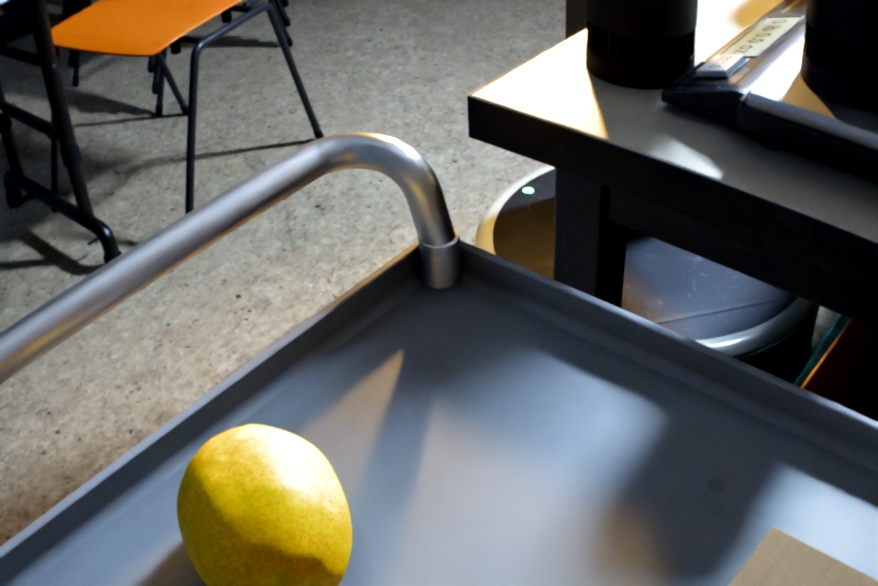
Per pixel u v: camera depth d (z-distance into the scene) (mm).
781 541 374
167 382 1780
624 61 653
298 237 2133
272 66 2865
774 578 360
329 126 2532
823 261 532
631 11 617
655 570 428
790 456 476
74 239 2182
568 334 561
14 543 423
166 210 2254
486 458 489
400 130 2494
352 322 572
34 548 433
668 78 646
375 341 564
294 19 3164
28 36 3309
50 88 1836
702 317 1448
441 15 3114
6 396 1761
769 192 543
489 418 512
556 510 460
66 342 1884
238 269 2051
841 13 510
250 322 1909
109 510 465
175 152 2477
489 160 2353
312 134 2503
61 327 458
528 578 429
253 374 520
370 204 2223
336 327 563
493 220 1677
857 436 467
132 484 475
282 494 386
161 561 443
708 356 510
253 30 3112
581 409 513
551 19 3054
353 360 552
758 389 498
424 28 3031
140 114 2675
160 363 1823
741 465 474
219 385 508
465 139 2440
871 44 509
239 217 530
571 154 619
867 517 439
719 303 1472
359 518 462
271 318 1916
